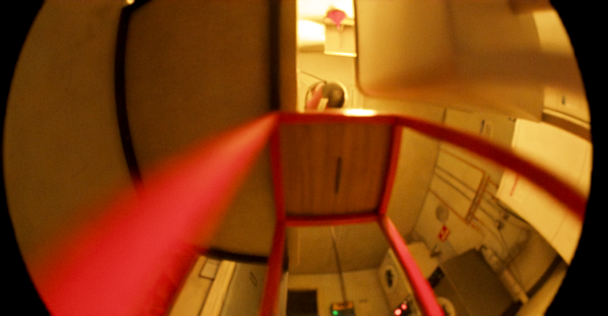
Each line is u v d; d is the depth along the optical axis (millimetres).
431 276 1127
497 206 944
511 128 799
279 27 375
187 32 391
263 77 445
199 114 480
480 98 156
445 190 1917
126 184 495
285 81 448
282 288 518
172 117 483
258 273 2023
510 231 673
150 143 515
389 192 402
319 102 620
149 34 377
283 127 380
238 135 136
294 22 391
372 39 314
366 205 444
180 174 64
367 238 2670
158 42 393
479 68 90
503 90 121
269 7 375
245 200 576
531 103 113
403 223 2570
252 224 612
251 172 539
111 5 220
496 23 85
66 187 191
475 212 1274
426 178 2271
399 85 267
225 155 98
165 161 537
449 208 1742
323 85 631
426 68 176
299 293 3375
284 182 424
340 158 397
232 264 1592
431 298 168
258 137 179
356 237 2656
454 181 1742
